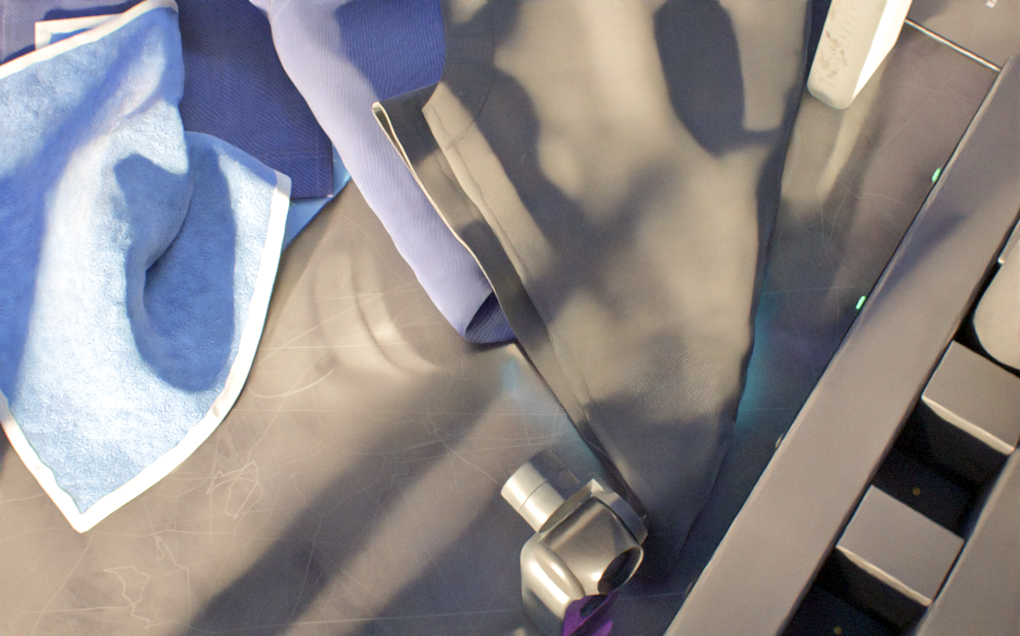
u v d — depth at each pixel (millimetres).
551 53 625
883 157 615
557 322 578
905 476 543
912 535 478
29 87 624
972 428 494
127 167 582
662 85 609
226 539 558
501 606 547
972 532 480
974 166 529
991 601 470
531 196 597
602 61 622
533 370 582
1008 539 477
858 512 482
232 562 554
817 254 599
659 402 566
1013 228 522
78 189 586
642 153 606
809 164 615
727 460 567
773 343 585
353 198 611
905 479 542
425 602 548
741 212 585
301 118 620
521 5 636
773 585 473
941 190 526
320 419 575
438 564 553
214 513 562
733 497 561
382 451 570
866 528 480
